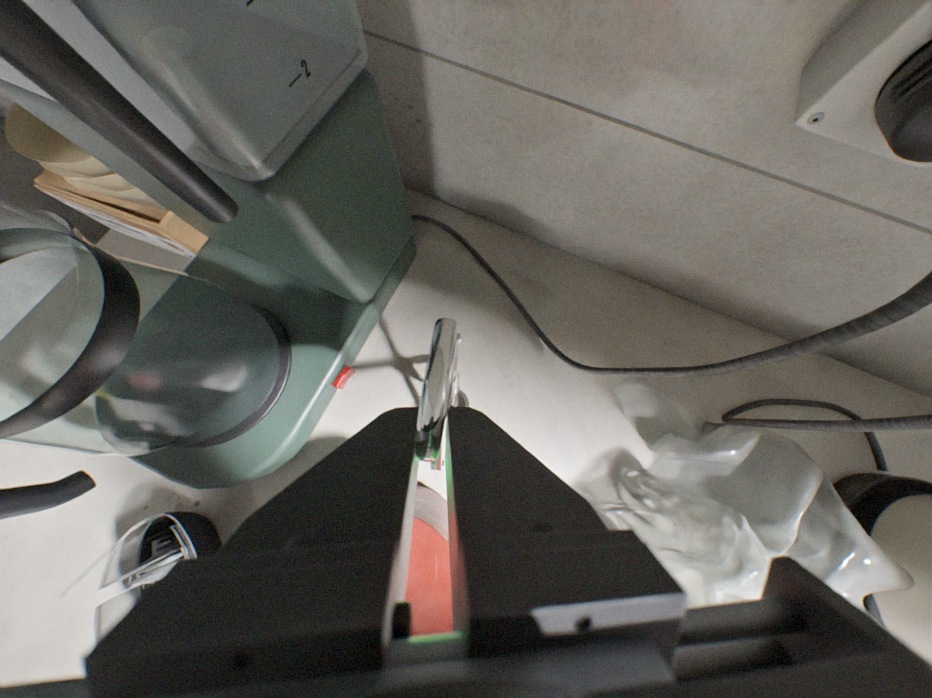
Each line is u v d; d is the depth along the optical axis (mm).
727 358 309
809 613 50
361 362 293
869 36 111
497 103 221
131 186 251
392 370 292
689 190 219
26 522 243
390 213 230
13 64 67
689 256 273
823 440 288
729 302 304
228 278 271
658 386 297
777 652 53
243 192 137
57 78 71
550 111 210
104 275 135
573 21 163
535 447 275
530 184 275
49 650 220
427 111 252
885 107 109
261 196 135
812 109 126
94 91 76
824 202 190
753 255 244
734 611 51
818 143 165
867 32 113
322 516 61
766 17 134
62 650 220
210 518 249
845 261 217
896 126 104
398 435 95
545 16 166
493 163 272
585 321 315
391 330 304
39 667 217
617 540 52
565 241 325
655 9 146
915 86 99
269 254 227
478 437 97
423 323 307
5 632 222
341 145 155
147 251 320
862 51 111
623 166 223
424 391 94
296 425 237
